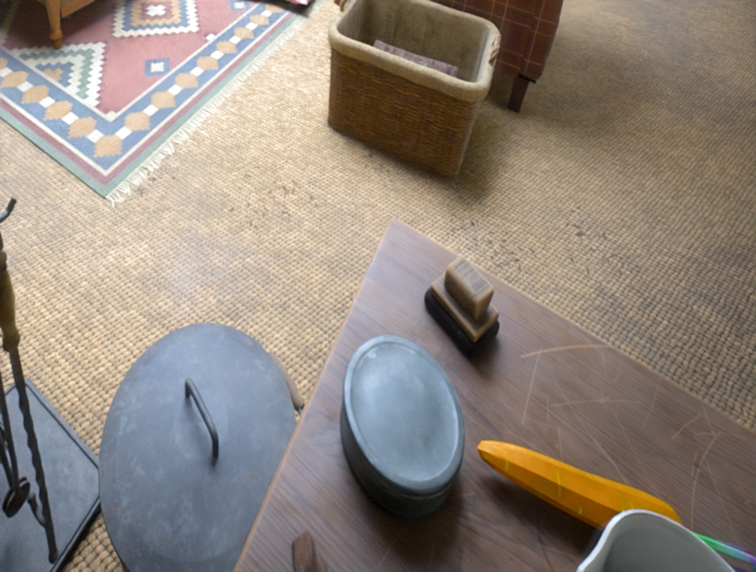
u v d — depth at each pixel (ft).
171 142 5.327
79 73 6.131
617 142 5.805
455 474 1.232
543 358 1.585
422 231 4.624
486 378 1.525
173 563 2.046
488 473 1.338
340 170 5.166
